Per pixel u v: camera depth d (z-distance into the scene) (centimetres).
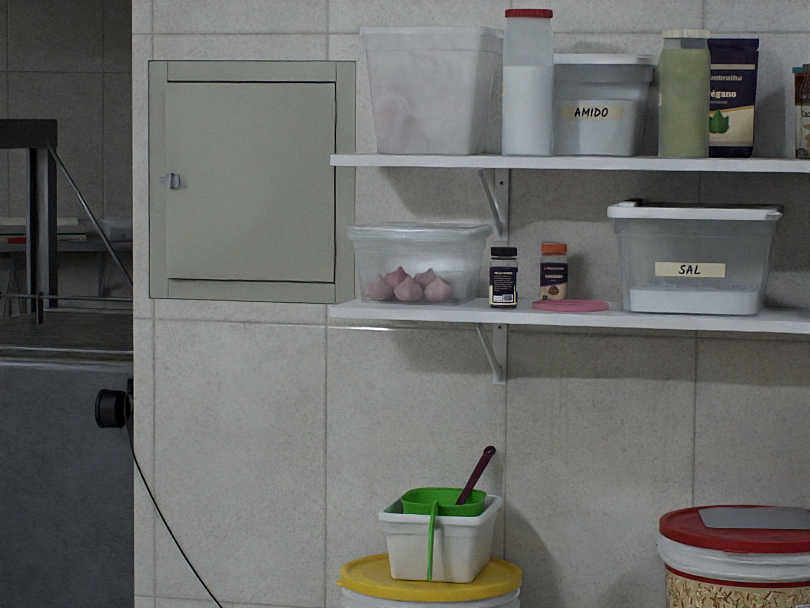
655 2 346.0
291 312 367.2
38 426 405.8
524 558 360.2
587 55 335.6
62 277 720.5
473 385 359.8
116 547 403.8
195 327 372.1
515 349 357.3
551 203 353.5
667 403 351.4
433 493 354.9
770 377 346.5
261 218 366.3
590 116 338.2
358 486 366.8
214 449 373.2
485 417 359.8
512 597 341.8
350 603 342.4
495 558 356.8
